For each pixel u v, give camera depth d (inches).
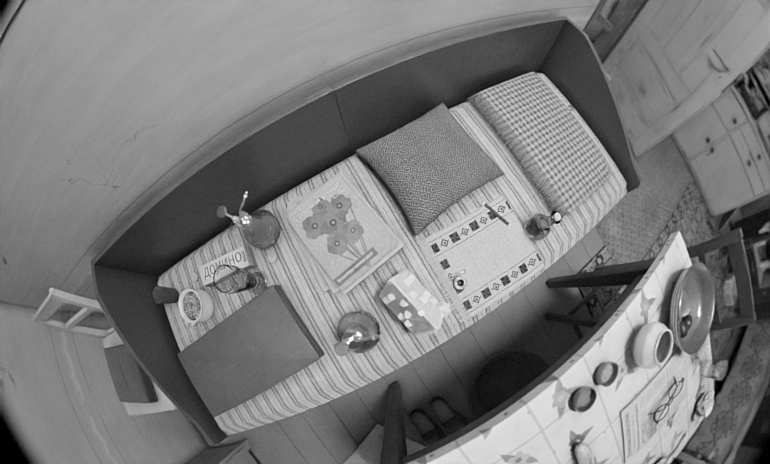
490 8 23.67
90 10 4.74
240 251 27.71
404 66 24.58
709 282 13.55
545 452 13.14
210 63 14.89
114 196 17.18
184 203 23.18
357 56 22.85
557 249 29.39
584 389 13.69
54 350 13.55
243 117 21.69
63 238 13.87
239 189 27.50
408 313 23.05
